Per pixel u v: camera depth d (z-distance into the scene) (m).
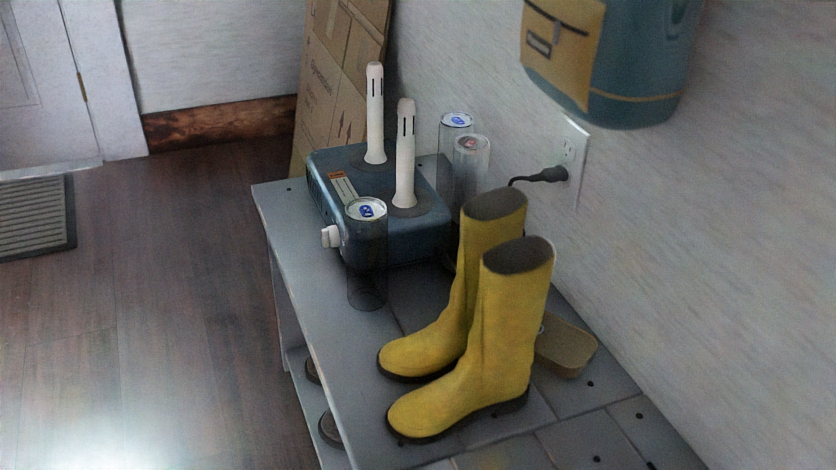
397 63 1.512
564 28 0.656
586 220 0.926
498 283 0.711
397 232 1.017
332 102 1.743
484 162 1.089
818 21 0.552
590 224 0.919
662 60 0.632
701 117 0.692
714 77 0.666
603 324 0.937
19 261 1.785
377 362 0.880
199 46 2.118
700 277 0.739
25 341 1.556
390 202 1.072
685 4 0.606
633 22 0.610
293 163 2.067
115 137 2.163
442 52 1.269
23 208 1.968
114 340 1.565
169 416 1.397
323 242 1.053
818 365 0.617
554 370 0.891
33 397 1.428
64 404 1.415
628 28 0.615
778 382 0.665
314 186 1.161
